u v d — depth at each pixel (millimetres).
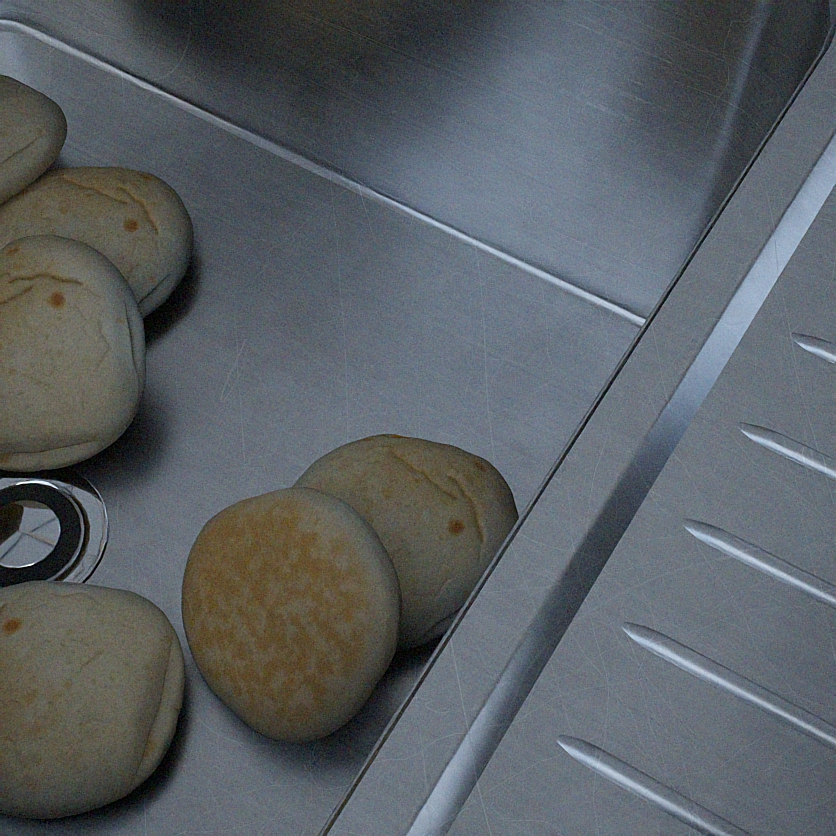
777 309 587
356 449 834
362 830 478
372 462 824
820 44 674
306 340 913
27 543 841
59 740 745
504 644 509
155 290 905
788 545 535
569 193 874
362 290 932
